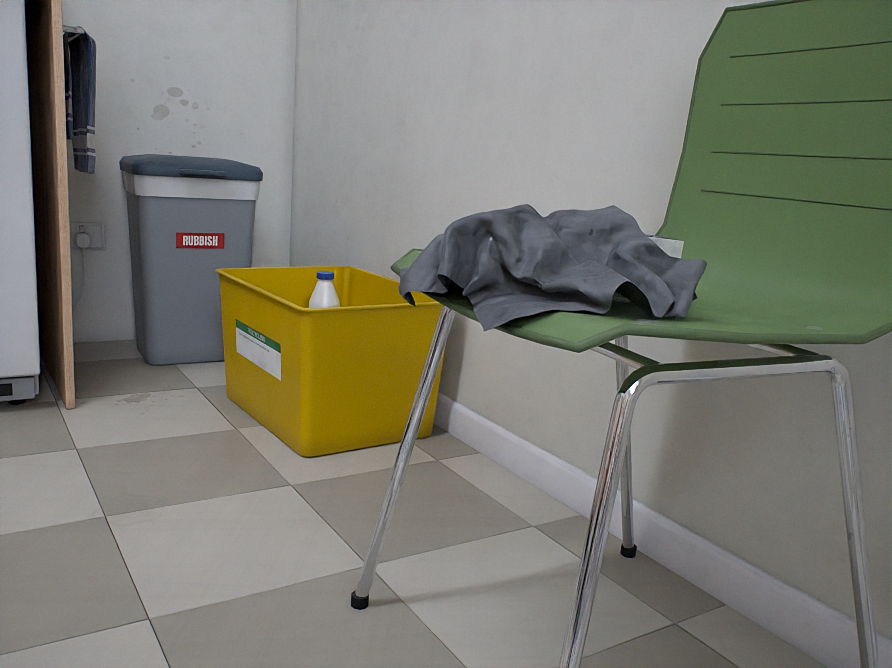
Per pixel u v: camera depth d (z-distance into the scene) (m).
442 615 1.037
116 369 1.991
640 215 1.229
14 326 1.587
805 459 1.015
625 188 1.253
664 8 1.166
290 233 2.467
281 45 2.322
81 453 1.464
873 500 0.943
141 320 2.058
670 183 1.175
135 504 1.281
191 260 2.013
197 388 1.894
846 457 0.774
